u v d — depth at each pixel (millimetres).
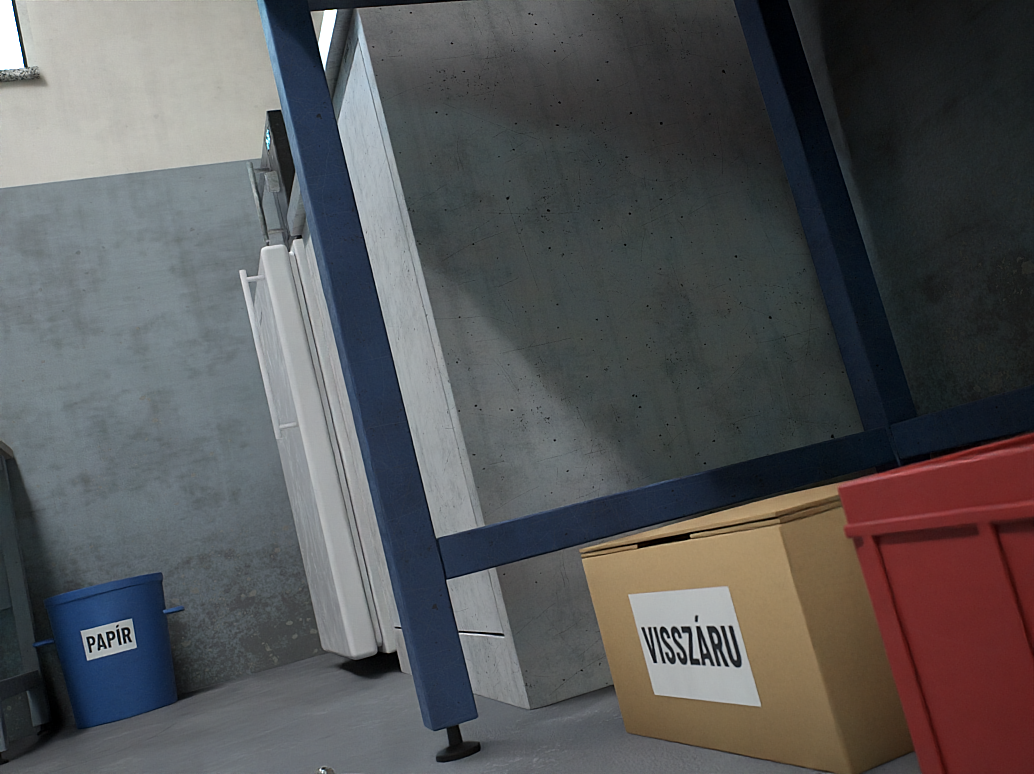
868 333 1159
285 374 1975
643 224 1260
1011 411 970
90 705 2399
